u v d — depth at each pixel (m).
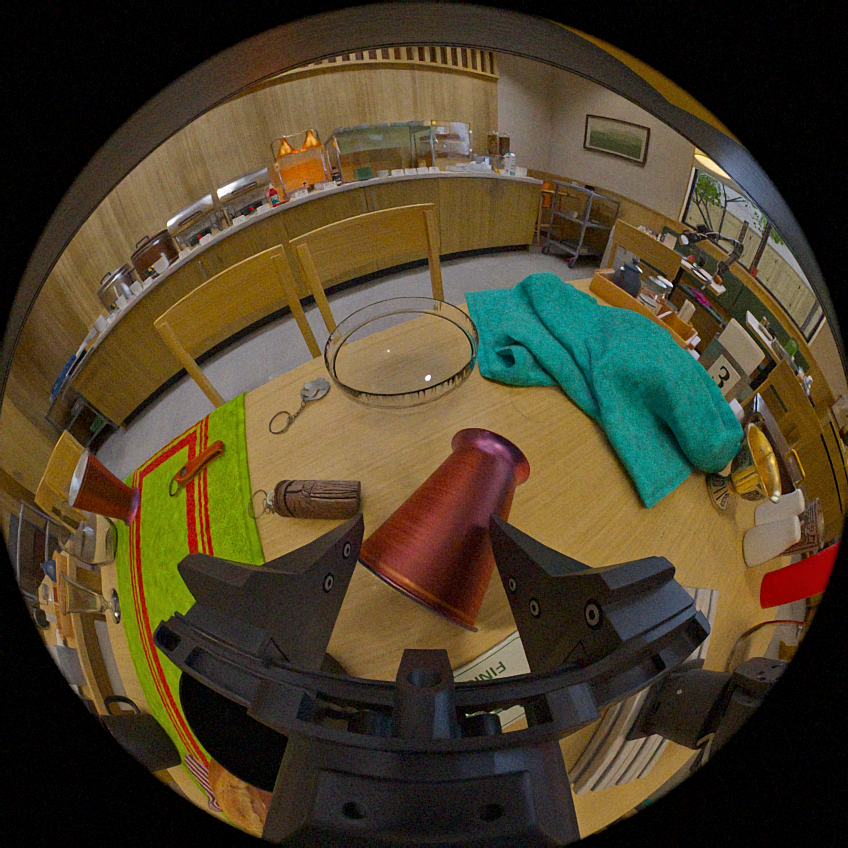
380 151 1.287
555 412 0.231
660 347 0.182
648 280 0.259
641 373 0.178
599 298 0.355
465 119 1.135
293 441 0.234
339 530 0.097
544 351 0.233
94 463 0.126
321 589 0.073
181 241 0.870
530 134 1.330
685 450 0.166
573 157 1.375
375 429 0.234
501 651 0.129
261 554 0.173
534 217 1.807
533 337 0.243
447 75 0.626
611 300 0.339
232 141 0.617
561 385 0.233
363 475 0.211
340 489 0.173
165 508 0.194
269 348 1.506
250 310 0.519
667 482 0.163
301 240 0.444
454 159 1.324
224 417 0.254
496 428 0.226
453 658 0.133
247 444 0.236
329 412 0.249
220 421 0.251
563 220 2.176
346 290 1.821
